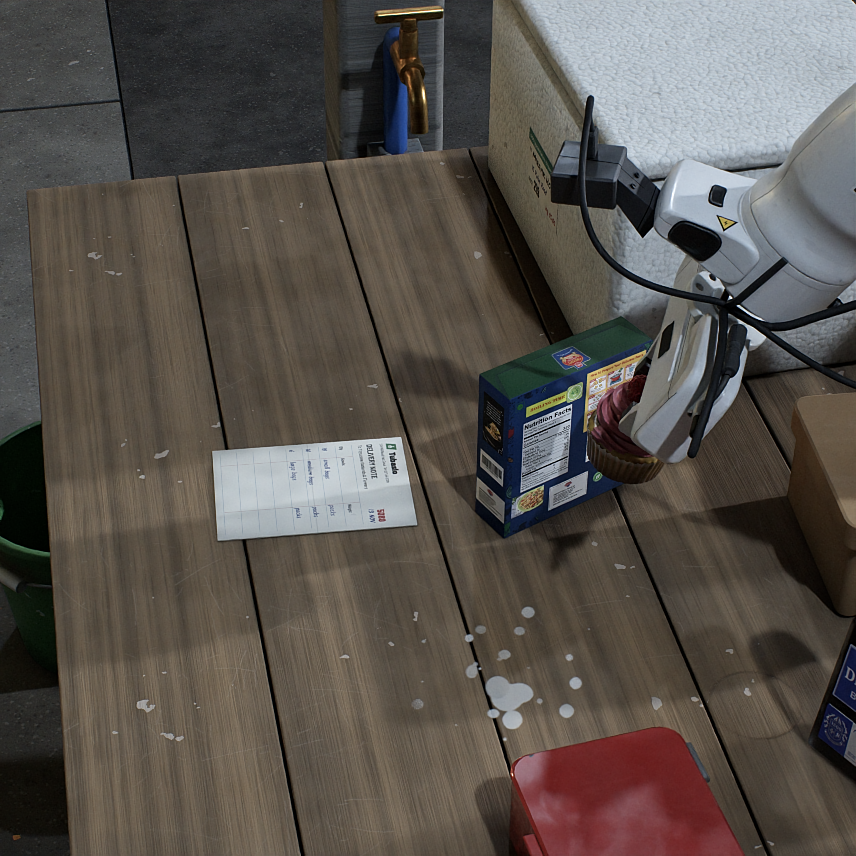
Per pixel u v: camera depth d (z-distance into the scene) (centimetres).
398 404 153.5
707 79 150.2
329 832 118.7
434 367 156.9
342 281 166.7
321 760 123.3
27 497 240.5
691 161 122.7
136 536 140.3
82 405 152.5
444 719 126.2
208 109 349.1
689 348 122.1
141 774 122.3
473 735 125.1
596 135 120.7
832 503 131.2
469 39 371.8
